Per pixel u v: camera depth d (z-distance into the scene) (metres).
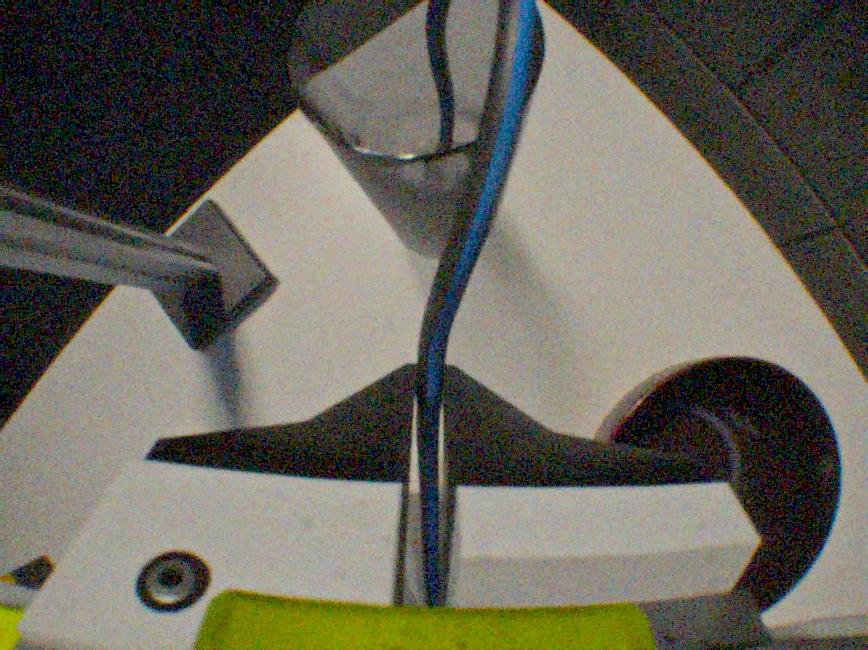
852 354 0.625
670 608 0.056
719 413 0.234
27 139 1.251
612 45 0.648
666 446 0.239
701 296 0.254
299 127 0.273
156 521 0.053
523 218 0.262
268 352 0.269
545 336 0.259
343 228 0.269
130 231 0.192
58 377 0.279
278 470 0.067
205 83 1.208
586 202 0.260
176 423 0.272
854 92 0.364
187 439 0.071
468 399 0.098
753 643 0.050
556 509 0.059
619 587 0.055
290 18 1.199
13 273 1.234
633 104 0.260
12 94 1.266
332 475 0.067
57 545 0.275
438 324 0.098
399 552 0.065
